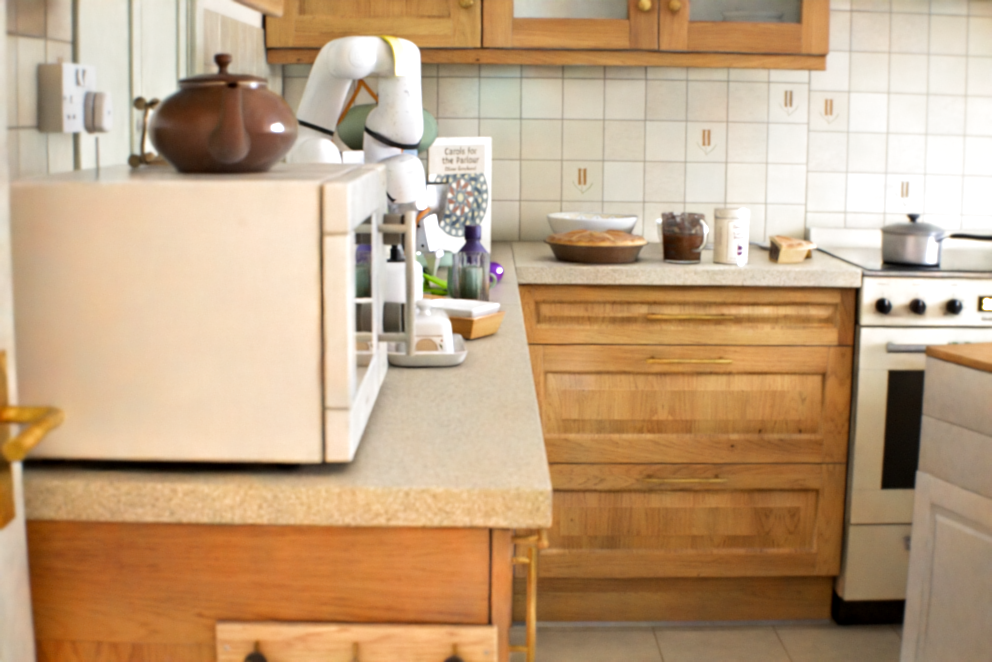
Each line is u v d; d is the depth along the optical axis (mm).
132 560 1313
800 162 3730
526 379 1822
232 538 1310
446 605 1323
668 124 3711
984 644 2706
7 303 1195
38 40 1641
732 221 3220
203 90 1420
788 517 3292
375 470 1353
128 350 1306
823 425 3258
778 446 3263
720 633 3345
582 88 3694
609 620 3395
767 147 3724
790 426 3261
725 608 3393
